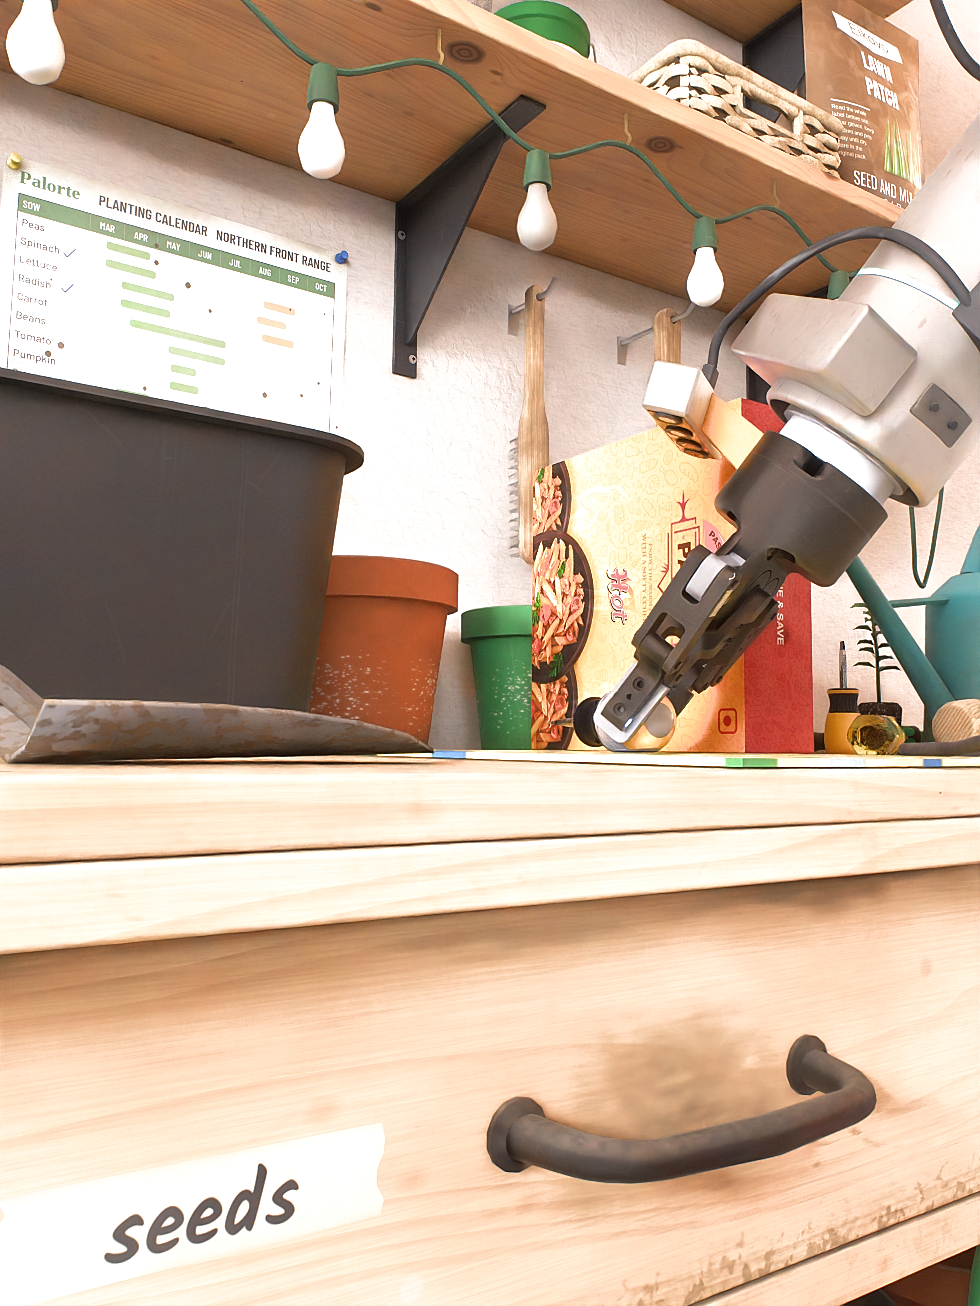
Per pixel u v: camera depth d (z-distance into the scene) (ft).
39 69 1.862
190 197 2.800
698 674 1.896
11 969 0.778
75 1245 0.787
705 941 1.169
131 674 1.656
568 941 1.064
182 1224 0.831
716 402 1.792
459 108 2.678
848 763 1.252
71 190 2.625
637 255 3.469
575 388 3.498
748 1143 0.980
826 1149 1.254
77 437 1.604
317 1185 0.896
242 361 2.844
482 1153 0.990
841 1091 1.094
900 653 2.894
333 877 0.824
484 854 0.903
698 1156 0.952
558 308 3.482
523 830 0.928
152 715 0.990
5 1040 0.772
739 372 3.953
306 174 2.998
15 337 2.522
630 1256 1.079
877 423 1.581
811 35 3.455
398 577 2.401
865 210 3.164
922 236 1.591
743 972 1.198
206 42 2.436
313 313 2.972
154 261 2.728
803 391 1.640
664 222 3.249
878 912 1.340
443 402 3.202
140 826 0.745
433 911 0.873
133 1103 0.819
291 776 0.812
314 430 1.792
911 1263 1.331
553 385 3.447
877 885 1.343
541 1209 1.022
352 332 3.044
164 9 2.328
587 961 1.076
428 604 2.486
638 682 1.726
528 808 0.932
